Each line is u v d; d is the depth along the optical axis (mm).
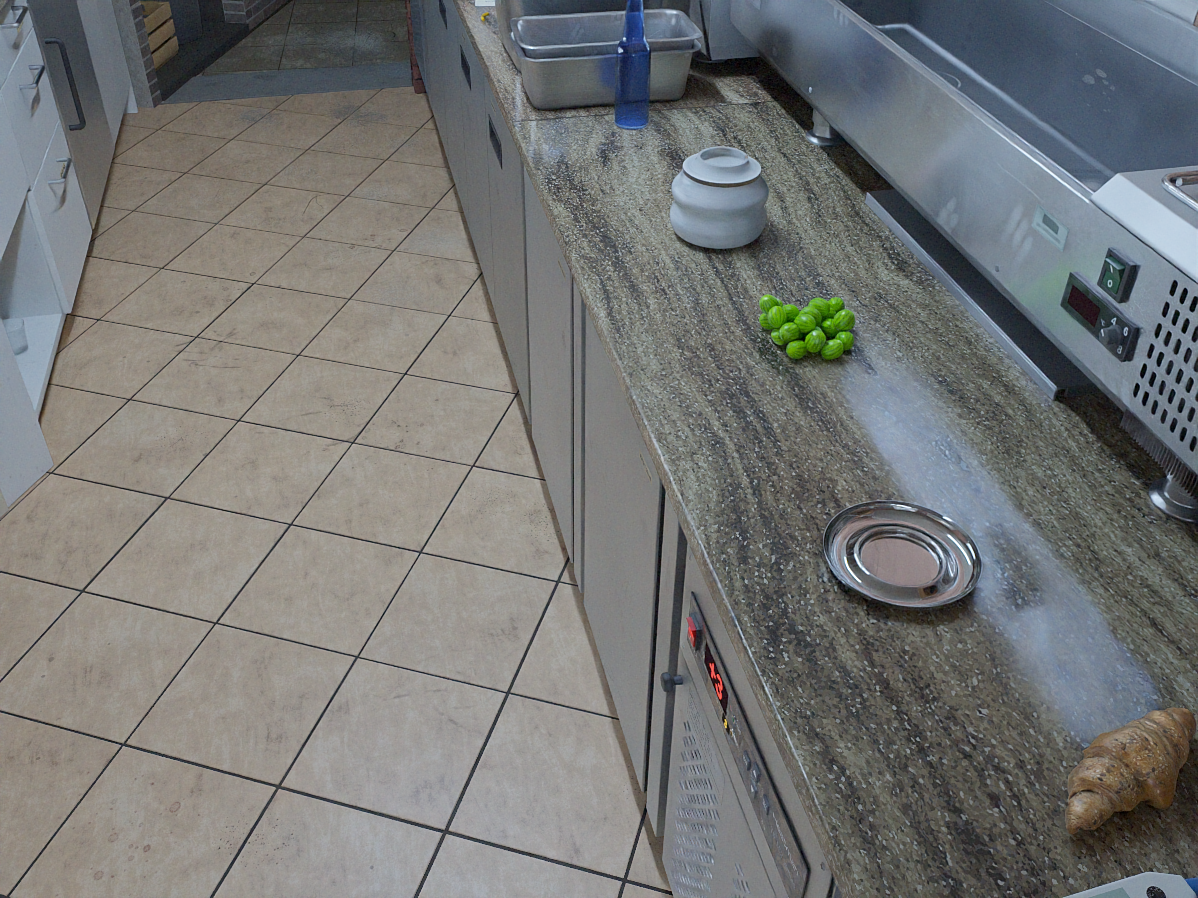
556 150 1876
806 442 1250
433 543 2411
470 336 3064
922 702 963
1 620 2225
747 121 1982
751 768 1119
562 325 1877
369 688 2097
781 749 946
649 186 1769
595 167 1824
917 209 1558
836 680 981
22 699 2070
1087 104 1653
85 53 3495
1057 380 1317
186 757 1972
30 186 2714
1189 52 1479
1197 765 914
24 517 2467
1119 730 892
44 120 2918
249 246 3462
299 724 2030
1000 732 938
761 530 1134
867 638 1020
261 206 3680
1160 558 1106
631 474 1501
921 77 1418
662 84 2019
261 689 2093
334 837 1850
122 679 2109
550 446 2189
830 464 1219
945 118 1374
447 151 3521
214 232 3533
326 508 2498
